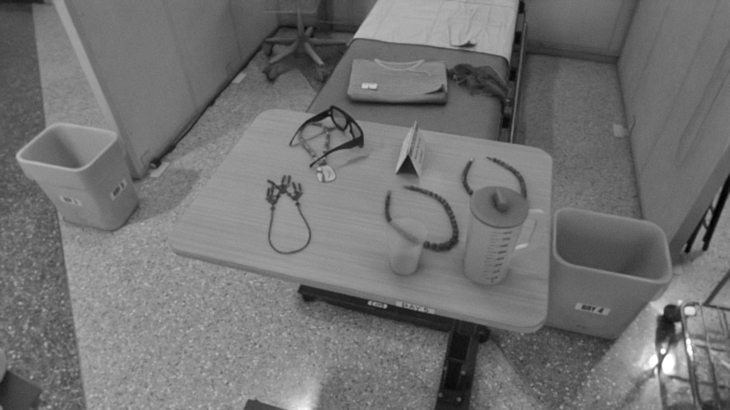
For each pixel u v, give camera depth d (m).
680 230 1.803
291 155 1.204
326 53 3.363
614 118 2.774
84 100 3.025
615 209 2.267
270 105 2.927
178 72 2.622
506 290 0.913
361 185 1.123
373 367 1.744
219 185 1.133
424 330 1.845
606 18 3.038
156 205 2.347
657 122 2.238
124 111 2.279
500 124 1.879
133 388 1.699
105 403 1.661
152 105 2.468
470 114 1.676
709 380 1.671
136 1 2.218
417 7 2.291
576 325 1.786
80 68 3.316
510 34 2.104
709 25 1.813
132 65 2.275
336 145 1.228
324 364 1.756
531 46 3.282
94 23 2.006
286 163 1.183
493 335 1.783
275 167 1.174
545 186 1.109
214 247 1.001
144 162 2.478
